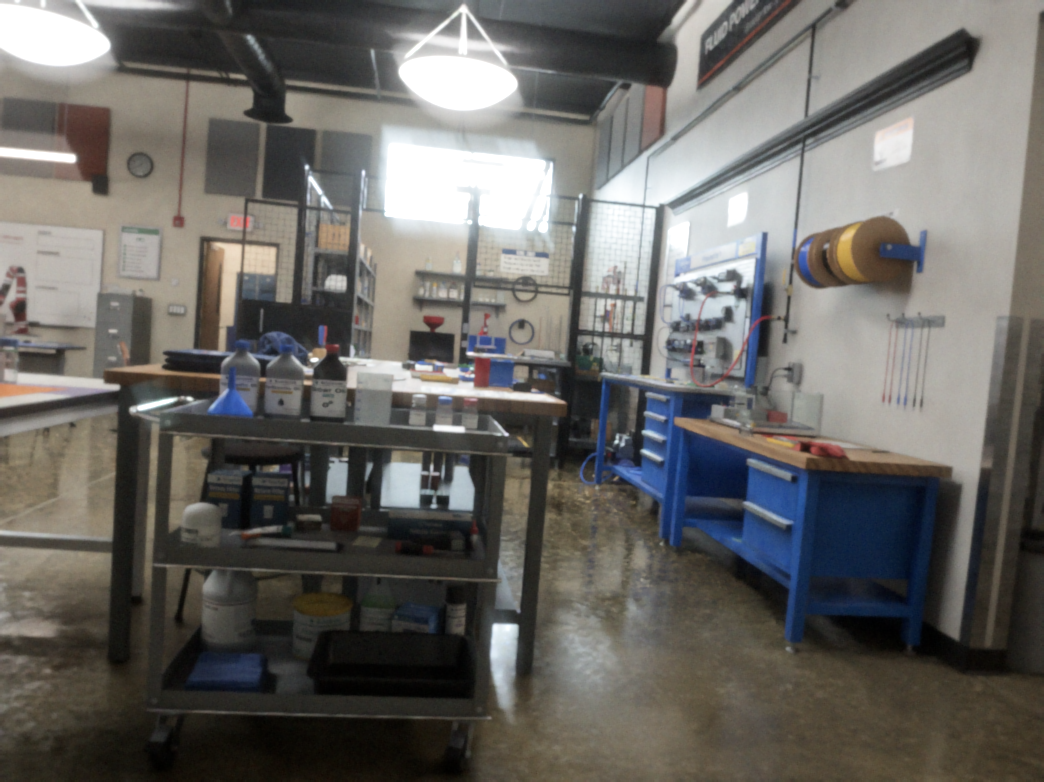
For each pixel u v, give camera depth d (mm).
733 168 5276
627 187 8443
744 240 4801
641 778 1971
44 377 2791
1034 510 3159
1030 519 3172
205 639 2170
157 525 1796
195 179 9731
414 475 4931
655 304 7088
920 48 3398
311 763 1914
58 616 2695
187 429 1794
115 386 2667
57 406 2158
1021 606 2896
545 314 10415
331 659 2171
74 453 5866
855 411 3726
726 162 5618
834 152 4093
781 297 4596
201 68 9592
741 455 4580
